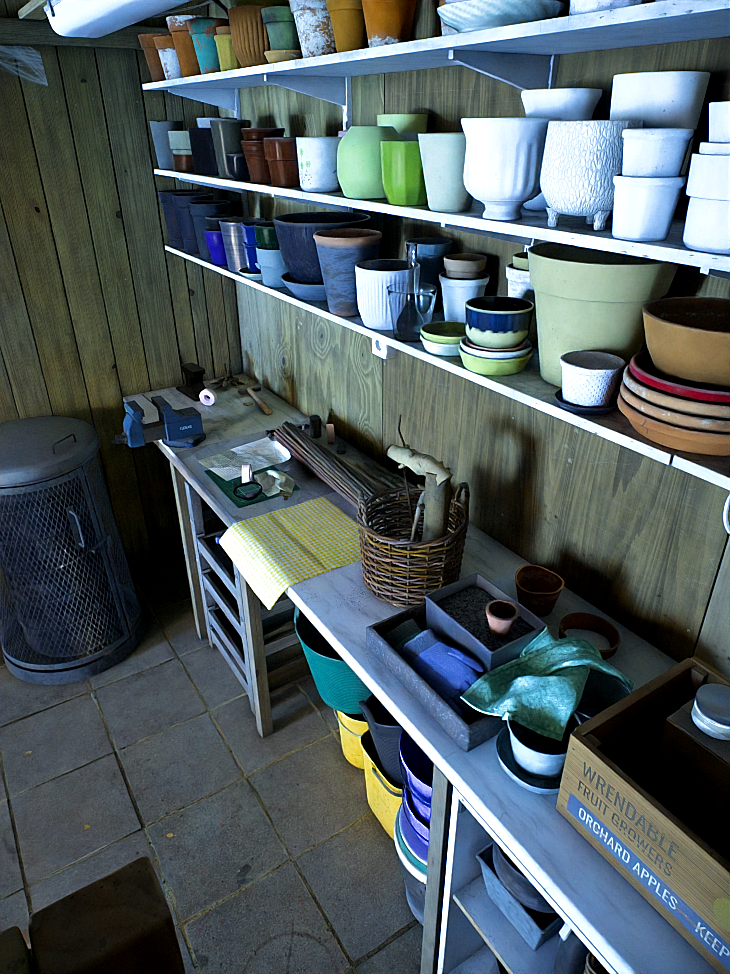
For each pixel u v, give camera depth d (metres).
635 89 1.065
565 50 1.247
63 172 2.516
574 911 1.020
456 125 1.623
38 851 2.099
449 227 1.364
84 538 2.641
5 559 2.583
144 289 2.844
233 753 2.422
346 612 1.639
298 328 2.627
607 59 1.252
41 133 2.431
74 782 2.319
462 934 1.578
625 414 1.066
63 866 2.057
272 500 2.140
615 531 1.535
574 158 1.021
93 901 0.284
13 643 2.944
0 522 2.493
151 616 3.097
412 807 1.821
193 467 2.349
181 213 2.528
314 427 2.536
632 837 1.014
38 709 2.609
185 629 3.017
